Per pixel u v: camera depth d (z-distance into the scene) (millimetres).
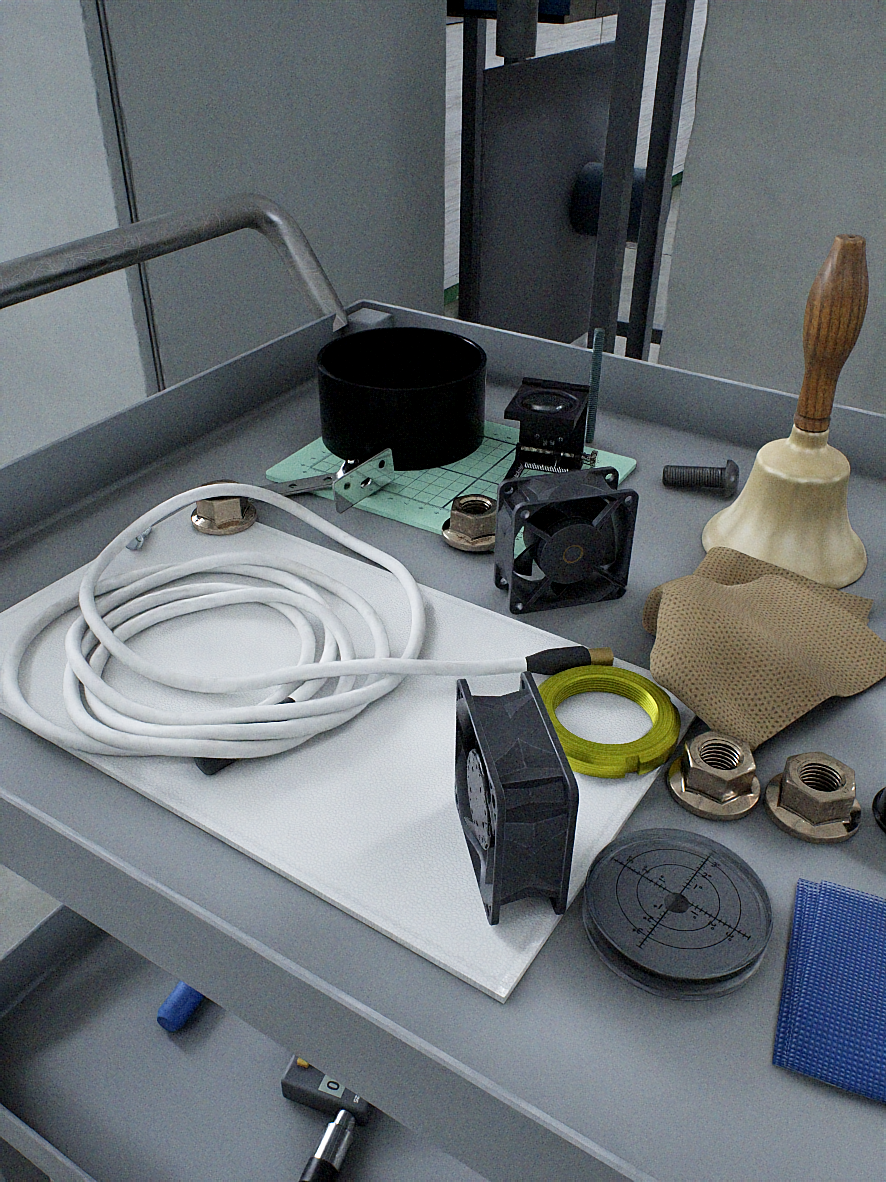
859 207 1152
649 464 605
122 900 310
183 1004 622
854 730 412
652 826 368
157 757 391
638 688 414
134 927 315
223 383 627
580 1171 239
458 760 362
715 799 371
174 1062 607
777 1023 303
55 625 461
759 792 377
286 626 462
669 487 581
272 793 376
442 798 374
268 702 408
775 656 414
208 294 1251
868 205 1146
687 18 1683
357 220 1458
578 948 325
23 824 324
